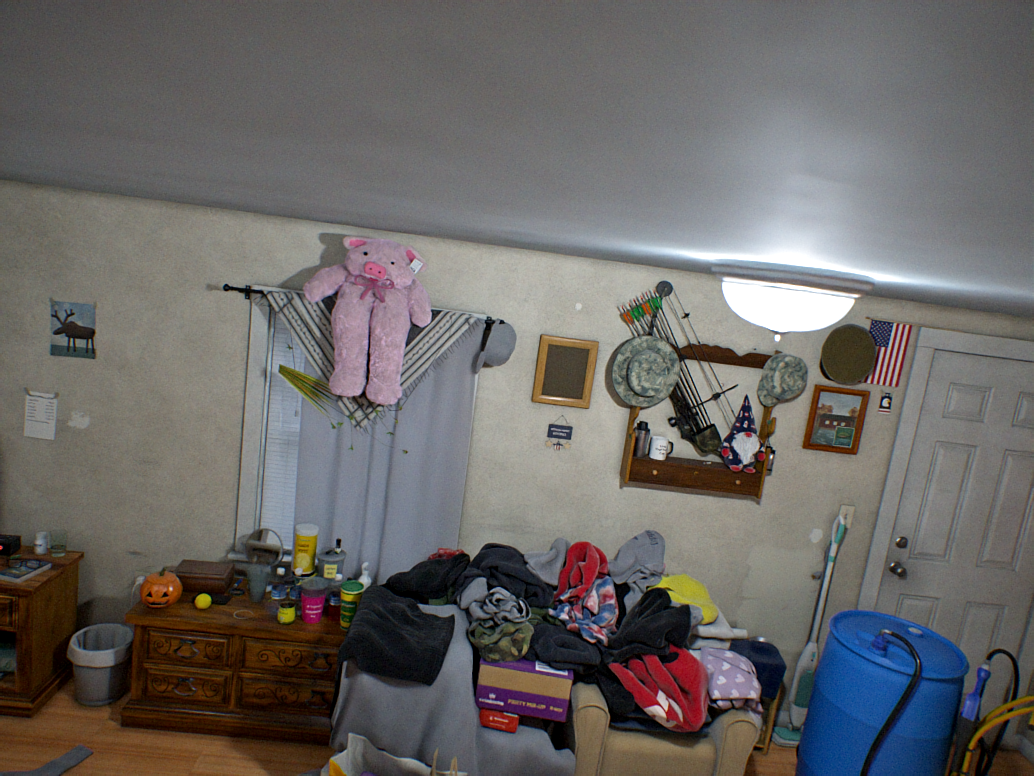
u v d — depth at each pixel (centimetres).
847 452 359.0
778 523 367.2
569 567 316.5
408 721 271.7
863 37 18.7
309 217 266.4
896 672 276.4
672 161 41.5
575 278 342.1
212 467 352.5
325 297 327.0
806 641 376.4
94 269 334.2
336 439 343.0
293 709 322.5
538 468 358.0
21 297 335.3
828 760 293.0
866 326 350.8
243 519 355.9
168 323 339.6
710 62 22.4
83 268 334.0
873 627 303.6
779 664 351.1
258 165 80.1
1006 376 357.5
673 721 279.6
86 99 47.7
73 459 349.5
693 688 283.7
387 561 351.0
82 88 43.5
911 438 359.8
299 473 341.7
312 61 29.1
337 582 337.9
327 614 332.6
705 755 290.0
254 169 86.3
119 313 338.1
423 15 21.6
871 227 61.1
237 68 32.3
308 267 337.2
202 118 49.4
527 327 345.5
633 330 347.4
